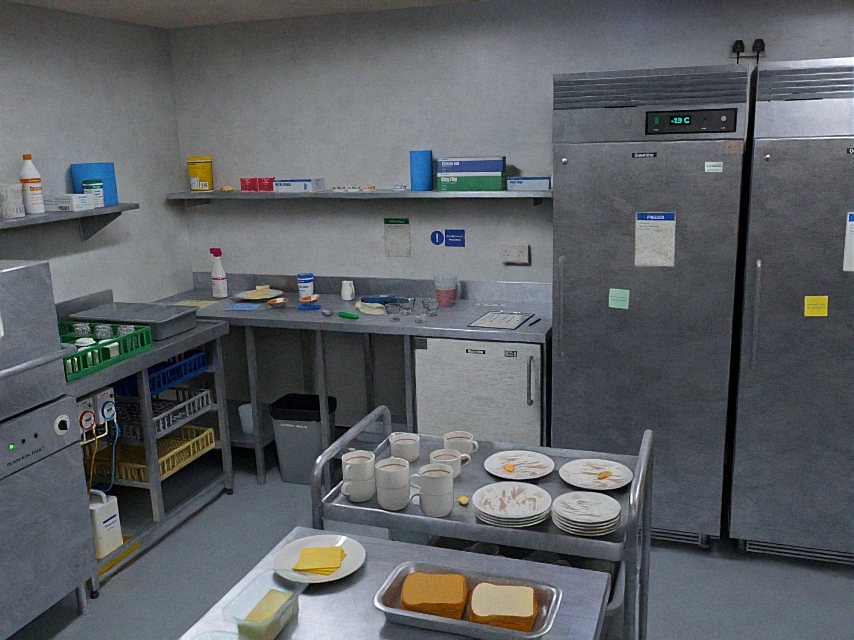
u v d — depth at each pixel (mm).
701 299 3081
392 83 4080
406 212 4216
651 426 3262
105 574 3355
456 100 3990
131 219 4240
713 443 3193
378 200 4253
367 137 4192
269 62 4281
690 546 3427
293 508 3896
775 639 2794
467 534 1845
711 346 3109
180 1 3575
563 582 1553
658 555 3364
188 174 4610
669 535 3426
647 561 2217
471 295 4177
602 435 3340
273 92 4313
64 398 2882
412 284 4275
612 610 1847
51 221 3369
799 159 2857
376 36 4052
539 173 3935
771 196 2916
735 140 2911
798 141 2845
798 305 2970
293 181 4181
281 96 4303
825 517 3113
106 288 4089
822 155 2830
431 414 3721
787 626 2864
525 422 3572
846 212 2846
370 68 4101
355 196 4010
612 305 3201
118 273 4167
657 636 2831
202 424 4421
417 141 4106
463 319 3754
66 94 3774
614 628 2014
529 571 1596
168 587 3242
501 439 3631
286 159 4379
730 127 2910
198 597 3164
